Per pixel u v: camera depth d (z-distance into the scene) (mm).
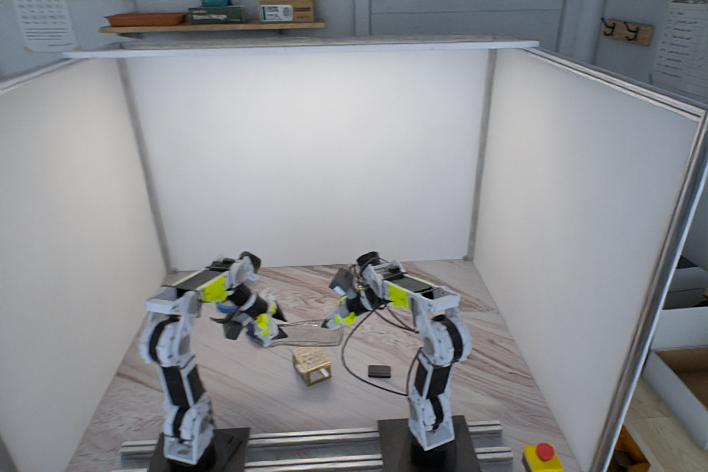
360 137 1789
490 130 1752
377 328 1666
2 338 999
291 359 1538
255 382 1454
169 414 1074
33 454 1083
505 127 1601
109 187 1507
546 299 1342
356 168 1844
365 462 1176
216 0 1893
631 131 933
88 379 1334
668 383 1145
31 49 2074
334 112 1741
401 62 1674
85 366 1321
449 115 1770
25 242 1086
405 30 2145
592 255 1093
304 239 1972
